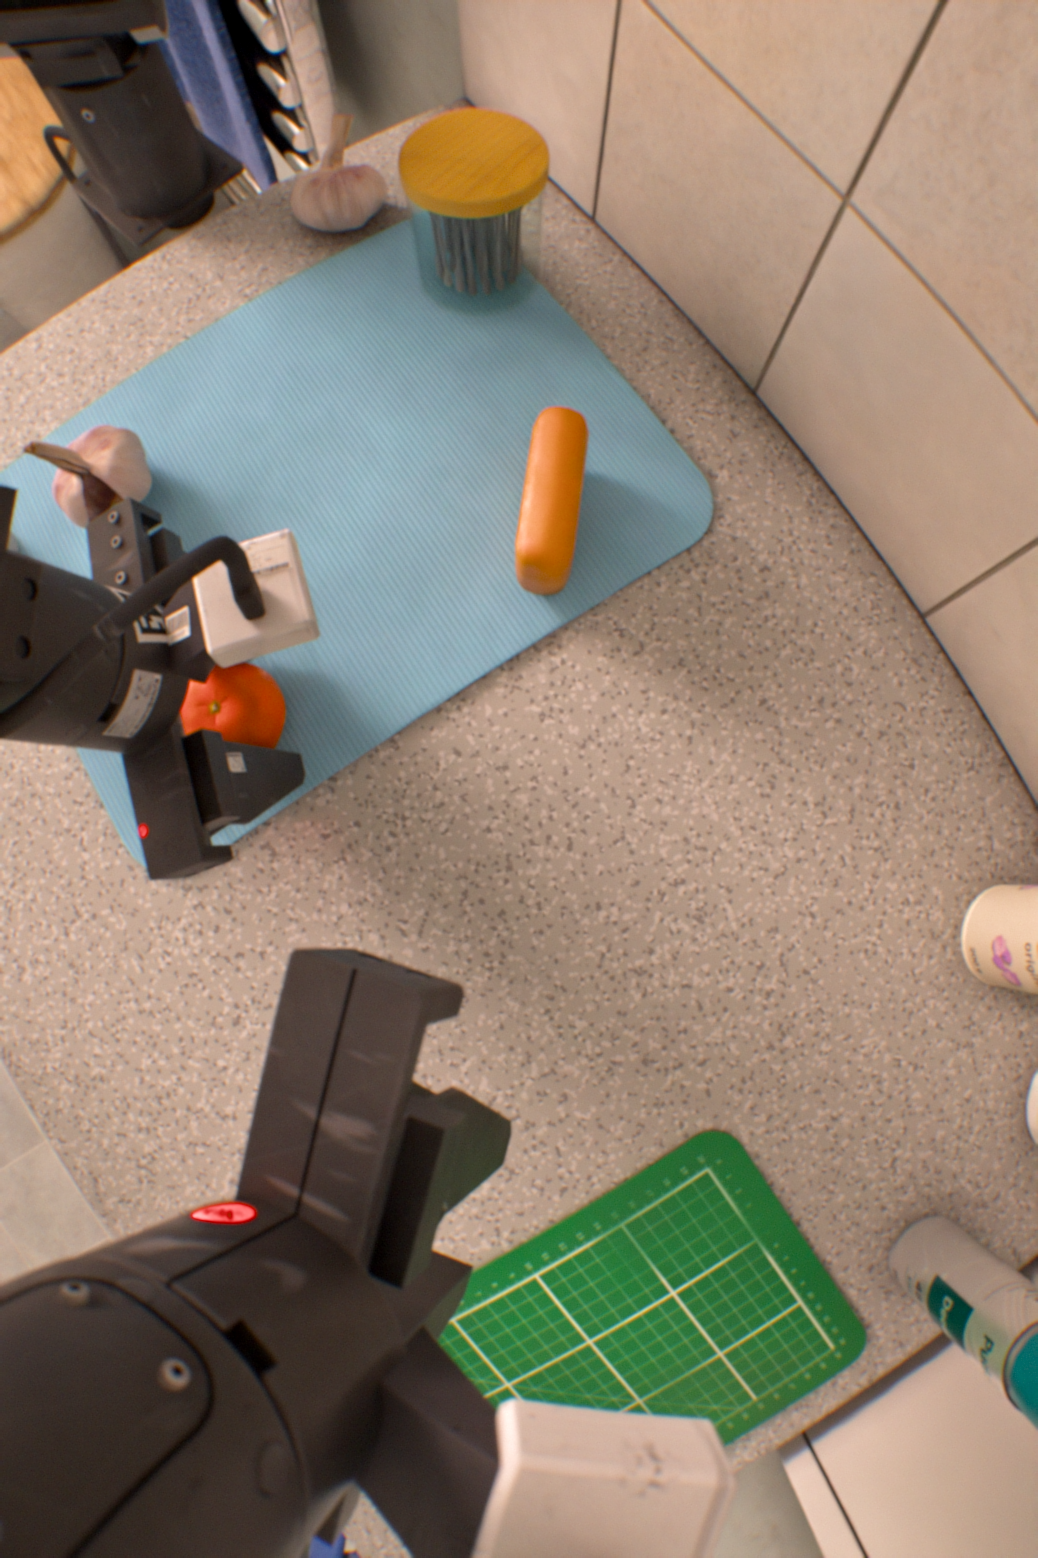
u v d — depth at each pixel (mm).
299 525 394
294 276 410
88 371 407
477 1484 92
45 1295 81
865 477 366
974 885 383
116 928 376
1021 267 210
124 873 379
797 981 378
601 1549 89
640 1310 357
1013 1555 259
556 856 382
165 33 324
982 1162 368
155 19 308
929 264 242
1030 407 245
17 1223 1164
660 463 399
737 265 340
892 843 385
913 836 385
